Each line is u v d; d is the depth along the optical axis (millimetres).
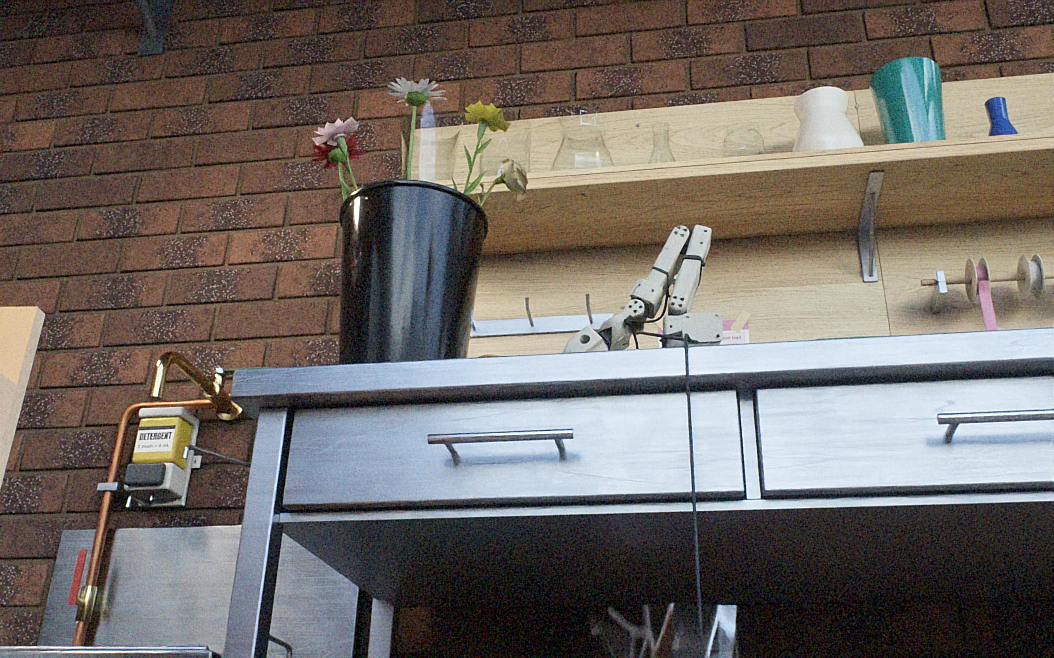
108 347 2097
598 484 1174
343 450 1245
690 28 2223
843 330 1823
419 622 1735
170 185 2254
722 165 1762
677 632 1659
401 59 2311
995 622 1590
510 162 1619
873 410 1161
